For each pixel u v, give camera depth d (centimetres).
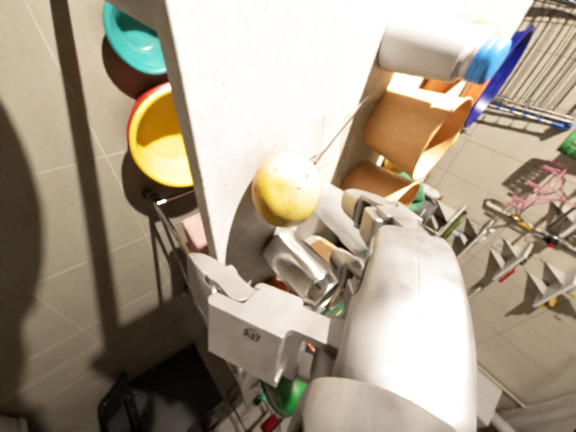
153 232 121.1
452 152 203.9
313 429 5.0
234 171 23.9
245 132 22.0
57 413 156.0
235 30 16.4
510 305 218.3
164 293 154.4
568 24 134.0
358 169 40.1
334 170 37.0
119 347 157.1
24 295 98.6
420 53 24.6
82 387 156.8
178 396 190.5
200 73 16.6
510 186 183.5
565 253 175.4
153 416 178.2
